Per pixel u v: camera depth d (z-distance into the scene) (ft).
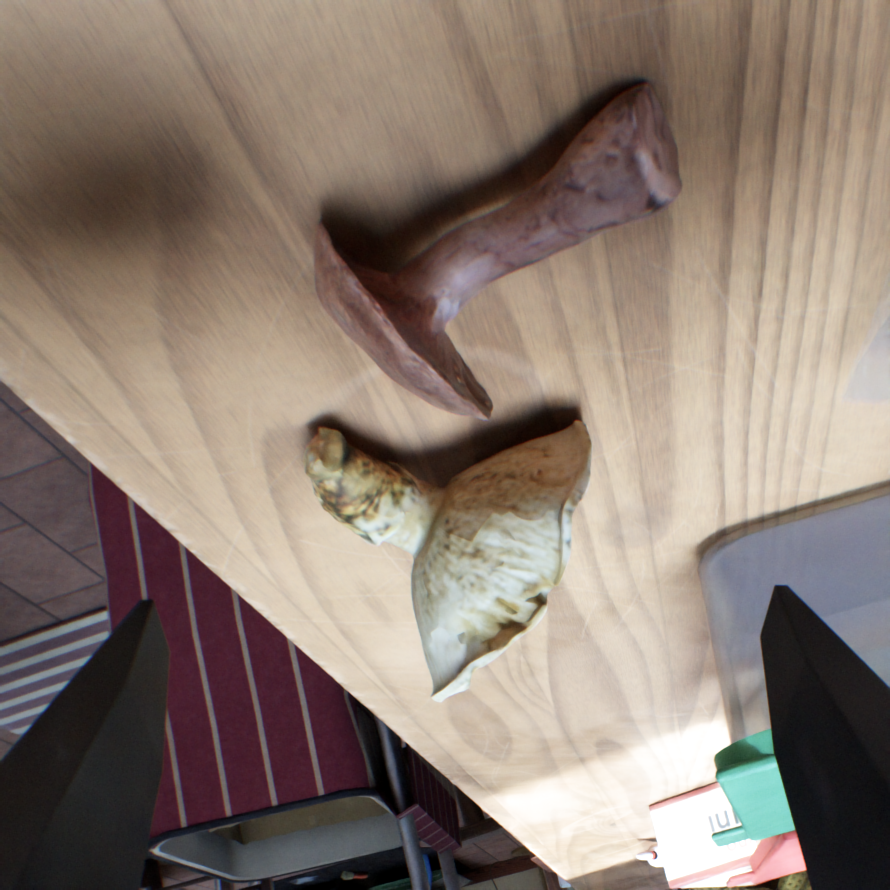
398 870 19.645
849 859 0.444
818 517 1.190
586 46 0.525
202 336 0.667
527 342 0.767
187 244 0.587
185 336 0.663
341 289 0.561
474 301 0.708
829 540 1.260
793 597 0.487
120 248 0.574
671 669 1.581
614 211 0.563
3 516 6.268
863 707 0.433
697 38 0.535
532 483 0.820
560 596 1.230
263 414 0.767
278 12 0.459
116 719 0.420
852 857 0.441
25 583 7.080
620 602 1.290
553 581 0.811
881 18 0.543
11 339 0.615
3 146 0.482
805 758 0.471
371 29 0.483
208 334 0.667
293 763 4.287
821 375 0.905
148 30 0.447
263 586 1.022
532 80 0.539
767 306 0.792
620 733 1.843
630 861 3.194
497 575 0.813
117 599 4.409
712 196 0.661
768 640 0.508
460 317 0.721
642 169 0.549
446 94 0.534
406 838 4.347
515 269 0.592
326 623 1.139
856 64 0.574
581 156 0.552
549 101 0.556
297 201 0.580
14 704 8.800
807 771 0.471
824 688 0.441
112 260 0.581
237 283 0.631
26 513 6.313
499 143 0.578
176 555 4.433
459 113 0.549
